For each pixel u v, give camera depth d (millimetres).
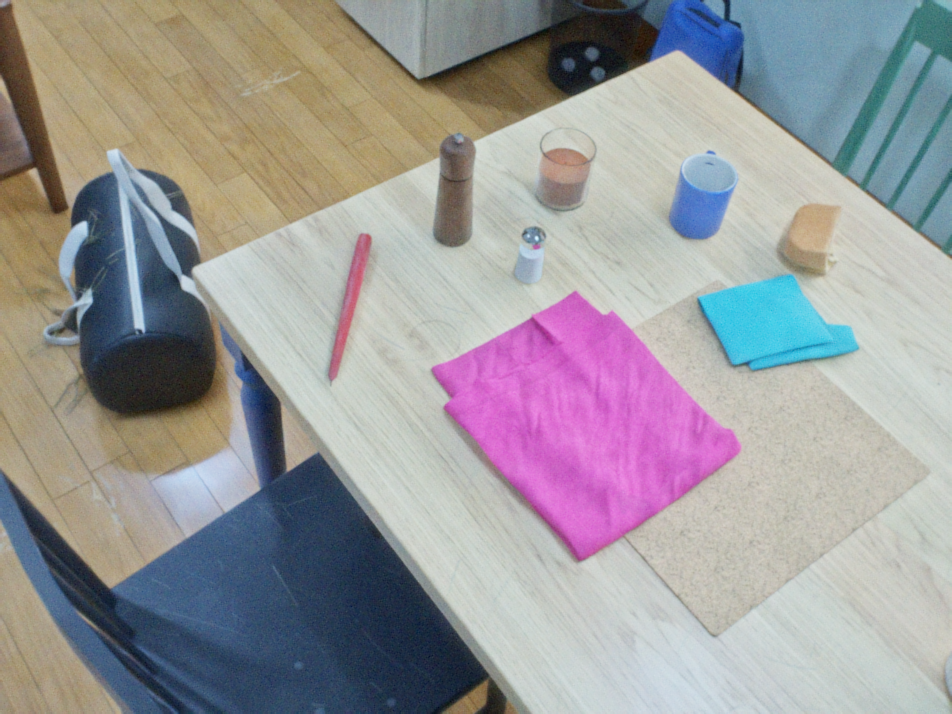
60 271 2247
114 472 2106
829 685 1152
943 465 1337
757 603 1202
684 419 1339
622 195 1596
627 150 1659
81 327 2106
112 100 2774
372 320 1417
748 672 1154
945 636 1196
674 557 1230
